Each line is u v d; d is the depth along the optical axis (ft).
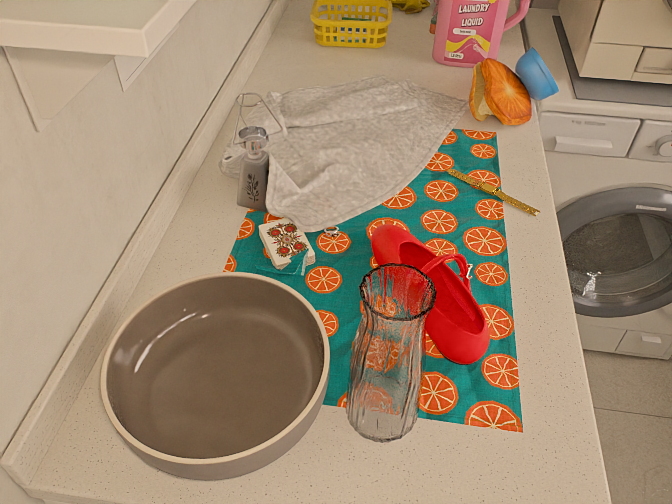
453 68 4.026
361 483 1.909
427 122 3.433
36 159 1.815
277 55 4.135
